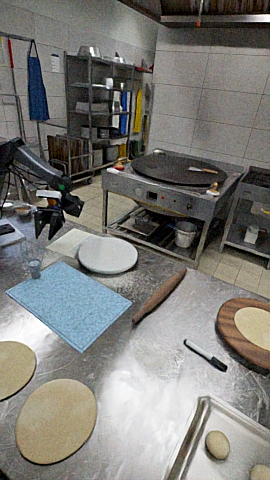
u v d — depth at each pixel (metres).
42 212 0.986
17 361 0.666
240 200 2.877
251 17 2.078
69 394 0.609
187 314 0.869
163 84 2.848
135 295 0.923
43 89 3.552
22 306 0.830
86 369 0.670
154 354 0.727
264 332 0.789
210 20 2.217
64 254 1.093
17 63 3.151
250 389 0.668
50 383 0.626
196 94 2.725
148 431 0.564
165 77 2.808
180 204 2.119
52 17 3.339
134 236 2.553
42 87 3.513
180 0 2.264
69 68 3.833
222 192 2.193
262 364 0.700
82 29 3.800
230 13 2.179
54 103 3.811
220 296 0.963
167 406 0.612
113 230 2.633
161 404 0.615
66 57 3.676
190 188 2.202
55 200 1.009
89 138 3.840
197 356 0.735
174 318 0.849
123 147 5.487
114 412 0.590
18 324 0.769
